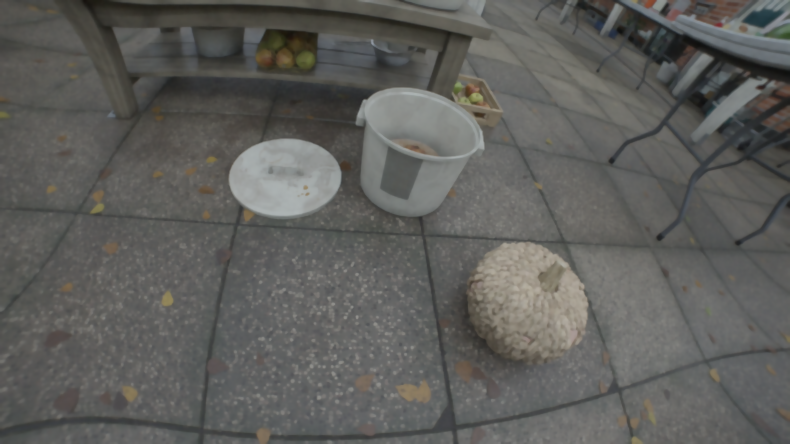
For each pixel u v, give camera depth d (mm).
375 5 755
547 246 971
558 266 622
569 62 2505
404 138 1019
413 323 723
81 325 520
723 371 796
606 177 1346
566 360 734
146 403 477
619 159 1511
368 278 771
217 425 496
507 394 655
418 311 744
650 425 644
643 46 5310
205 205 793
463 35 865
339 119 1148
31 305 514
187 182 826
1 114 816
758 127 3803
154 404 481
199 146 921
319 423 548
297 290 711
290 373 596
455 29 823
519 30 2783
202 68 936
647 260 1052
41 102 894
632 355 775
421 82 1142
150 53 958
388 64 1185
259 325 641
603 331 810
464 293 801
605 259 997
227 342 601
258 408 538
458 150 931
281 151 958
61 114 878
